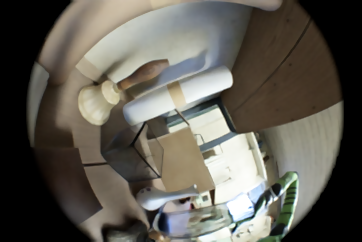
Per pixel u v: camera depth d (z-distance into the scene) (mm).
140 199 112
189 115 639
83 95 94
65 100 61
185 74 318
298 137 807
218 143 561
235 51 270
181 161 258
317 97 58
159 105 220
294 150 893
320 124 340
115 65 173
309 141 548
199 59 270
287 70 123
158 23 129
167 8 104
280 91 171
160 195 125
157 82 302
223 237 711
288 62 110
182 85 216
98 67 148
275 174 1371
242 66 292
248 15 129
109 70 175
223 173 1789
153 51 190
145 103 216
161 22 129
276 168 1427
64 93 59
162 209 160
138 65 209
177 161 259
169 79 312
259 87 258
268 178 1493
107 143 130
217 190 1671
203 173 241
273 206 1049
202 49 234
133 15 51
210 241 723
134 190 130
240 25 165
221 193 1628
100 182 76
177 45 199
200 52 243
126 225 54
